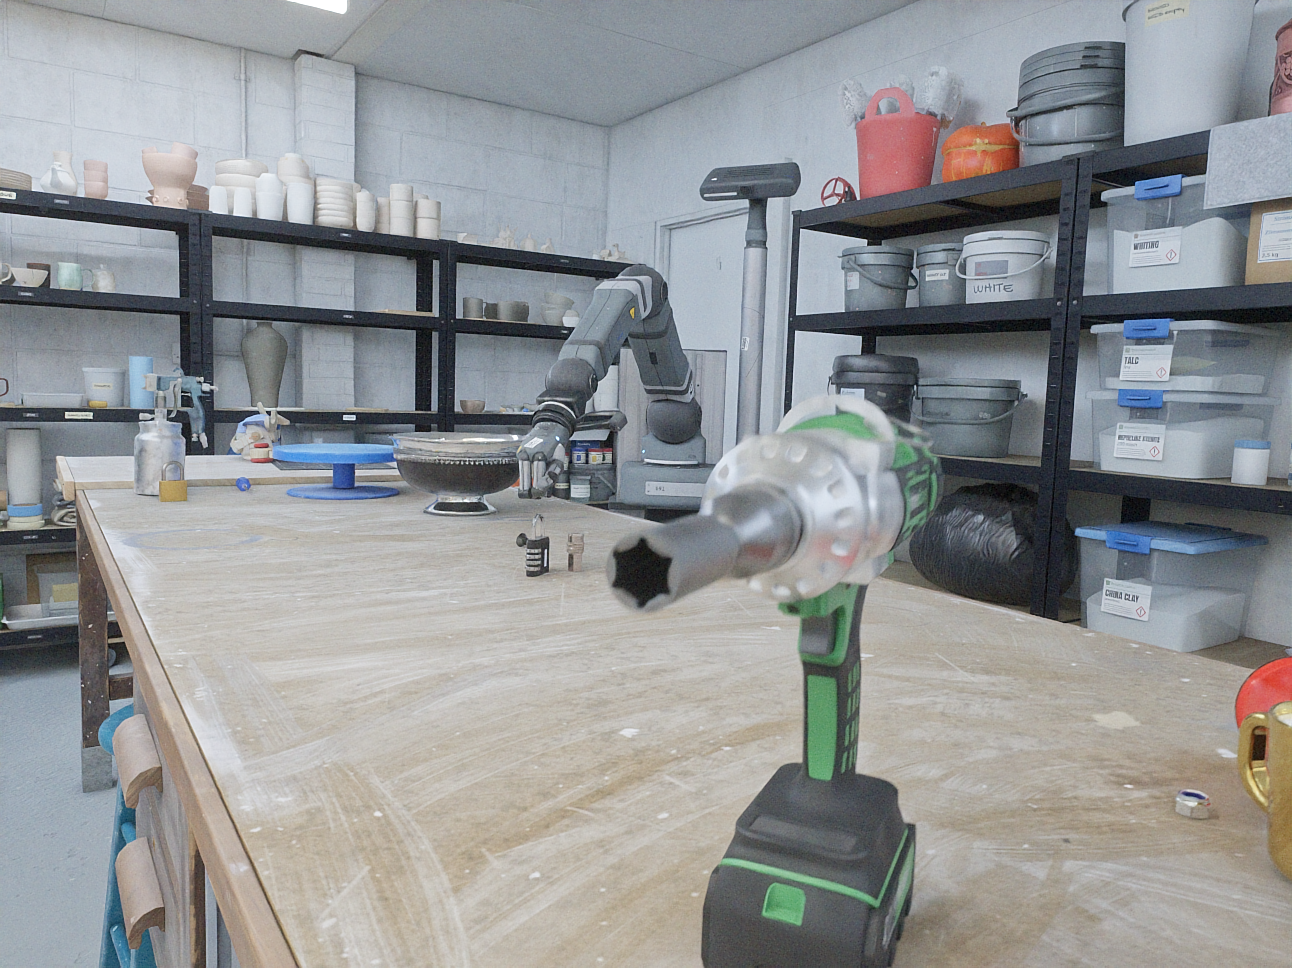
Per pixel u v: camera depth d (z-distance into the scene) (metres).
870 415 0.408
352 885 0.483
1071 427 2.406
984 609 1.170
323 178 4.056
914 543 2.973
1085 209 2.359
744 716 0.755
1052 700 0.822
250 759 0.637
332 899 0.470
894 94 2.973
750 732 0.720
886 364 3.045
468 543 1.519
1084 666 0.932
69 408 3.456
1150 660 0.962
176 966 0.868
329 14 3.649
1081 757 0.692
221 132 4.053
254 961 0.432
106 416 3.525
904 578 3.079
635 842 0.540
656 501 1.889
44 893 2.083
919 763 0.670
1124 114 2.461
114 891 1.588
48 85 3.695
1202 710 0.809
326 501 1.971
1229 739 0.740
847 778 0.439
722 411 2.074
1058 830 0.573
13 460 3.523
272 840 0.527
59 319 3.792
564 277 5.044
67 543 3.885
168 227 3.836
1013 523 2.657
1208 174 2.107
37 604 3.673
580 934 0.447
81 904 2.045
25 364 3.744
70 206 3.396
